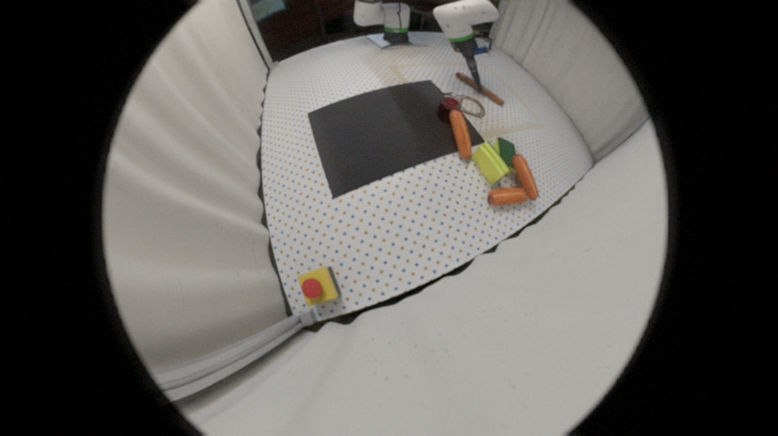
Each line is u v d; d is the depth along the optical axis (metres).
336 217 0.413
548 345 0.051
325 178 0.439
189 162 0.162
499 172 0.379
